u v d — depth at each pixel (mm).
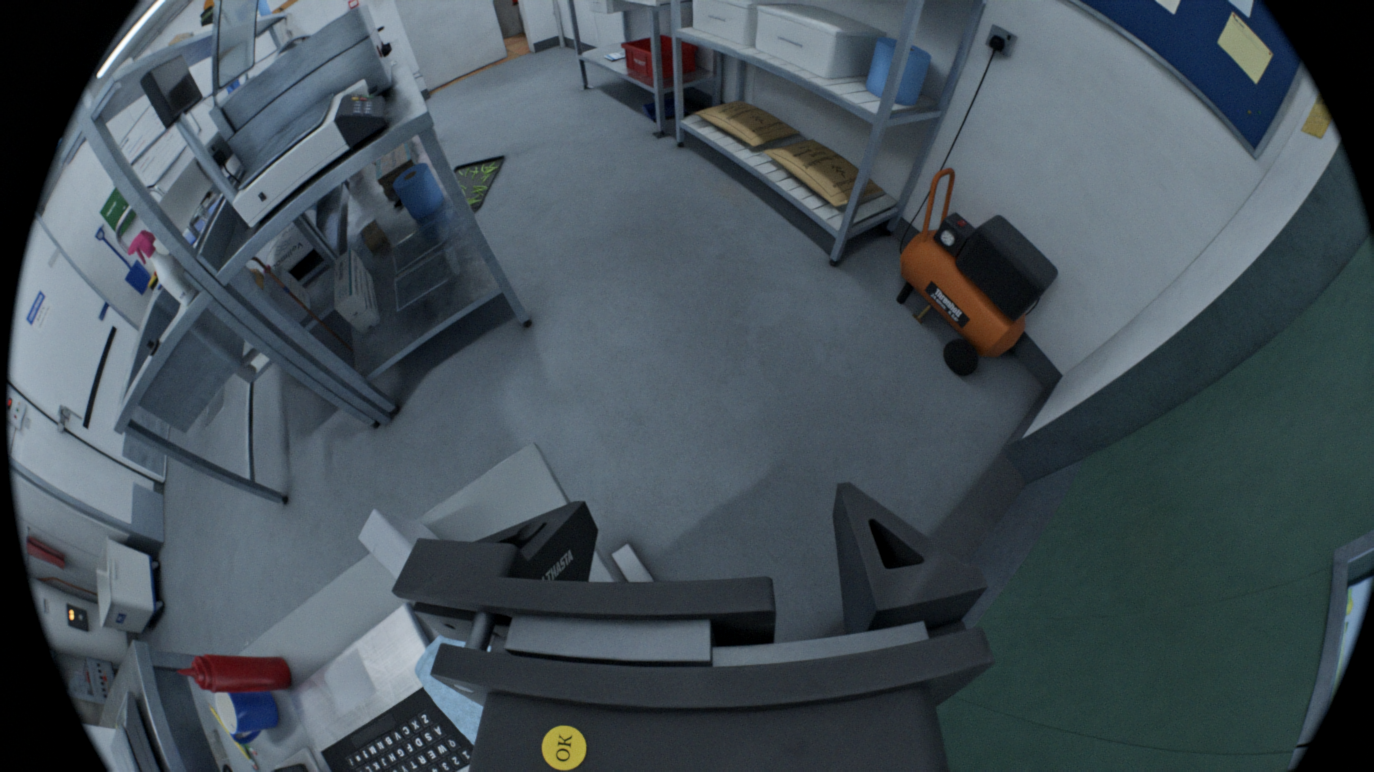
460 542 83
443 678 57
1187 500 365
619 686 56
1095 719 254
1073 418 905
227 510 1083
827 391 1345
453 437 1272
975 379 1371
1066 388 1090
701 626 66
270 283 1053
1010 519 1064
